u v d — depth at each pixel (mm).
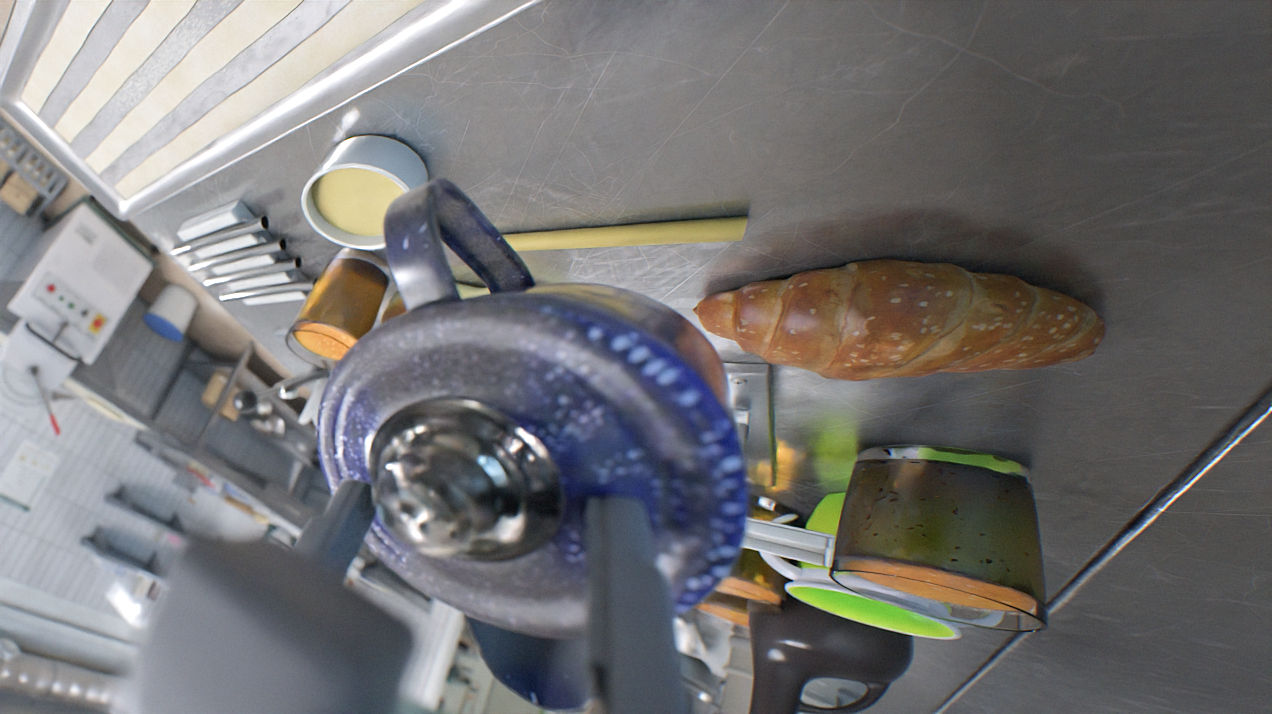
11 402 2037
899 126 207
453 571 169
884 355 247
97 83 426
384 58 282
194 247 561
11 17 419
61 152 557
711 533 116
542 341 135
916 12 178
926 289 233
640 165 271
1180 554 313
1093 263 214
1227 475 260
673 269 315
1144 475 281
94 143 517
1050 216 207
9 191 2198
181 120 419
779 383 352
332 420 201
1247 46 153
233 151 411
